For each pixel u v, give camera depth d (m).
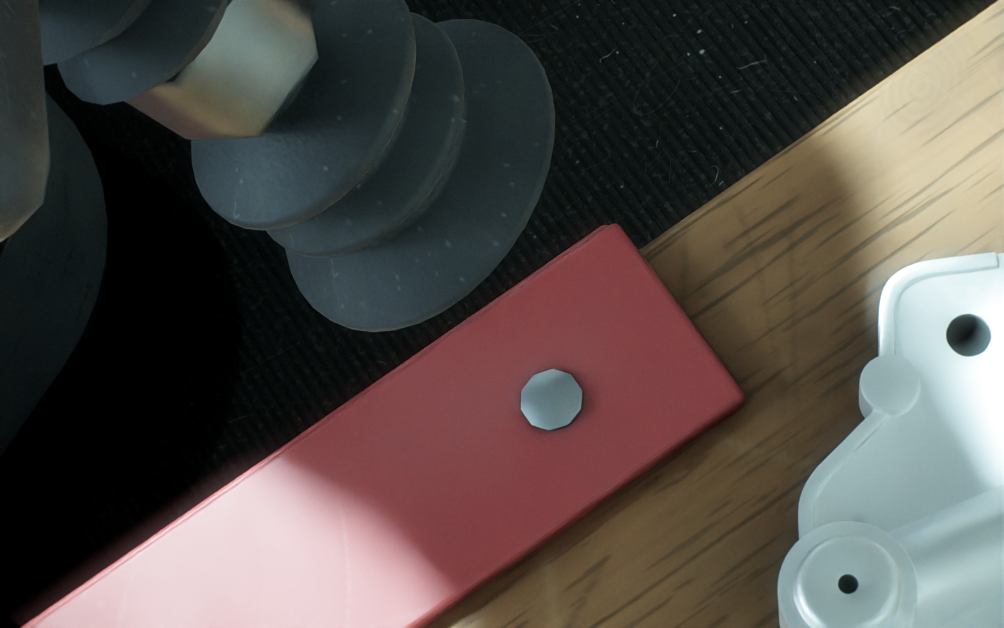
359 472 0.289
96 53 0.146
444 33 0.163
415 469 0.288
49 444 1.229
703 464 0.284
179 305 1.241
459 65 0.161
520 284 0.294
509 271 1.210
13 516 1.219
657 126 1.221
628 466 0.282
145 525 1.202
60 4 0.140
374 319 0.166
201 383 1.223
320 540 0.287
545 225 1.214
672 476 0.284
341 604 0.284
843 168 0.293
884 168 0.292
